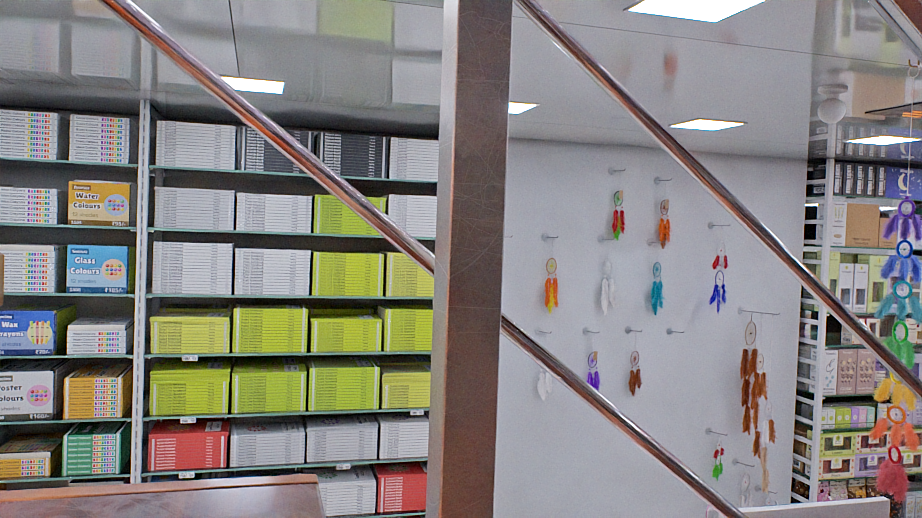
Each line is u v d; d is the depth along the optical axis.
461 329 0.487
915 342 3.680
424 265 0.543
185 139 2.572
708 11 1.307
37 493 0.491
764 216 3.531
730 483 3.534
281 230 2.681
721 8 1.288
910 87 1.880
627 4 1.293
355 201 0.525
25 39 1.717
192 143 2.579
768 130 2.695
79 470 2.512
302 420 3.059
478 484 0.494
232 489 0.513
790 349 3.601
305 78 2.053
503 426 3.198
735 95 2.068
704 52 1.605
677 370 3.429
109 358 2.908
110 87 2.310
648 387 3.390
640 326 3.367
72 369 2.756
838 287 3.538
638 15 1.355
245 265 2.649
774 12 1.307
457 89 0.480
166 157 2.558
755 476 3.572
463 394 0.489
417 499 2.859
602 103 2.270
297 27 1.524
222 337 2.627
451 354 0.485
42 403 2.477
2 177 2.781
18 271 2.438
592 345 3.303
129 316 2.778
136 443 2.547
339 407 2.755
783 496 3.622
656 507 3.425
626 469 3.374
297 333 2.706
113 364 2.760
